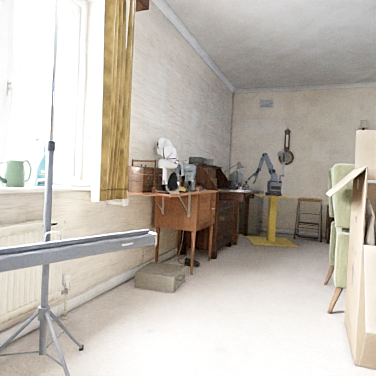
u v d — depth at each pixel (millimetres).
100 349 1630
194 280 2785
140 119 2780
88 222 2201
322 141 5275
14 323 1683
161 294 2421
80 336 1748
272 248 4255
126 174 2278
